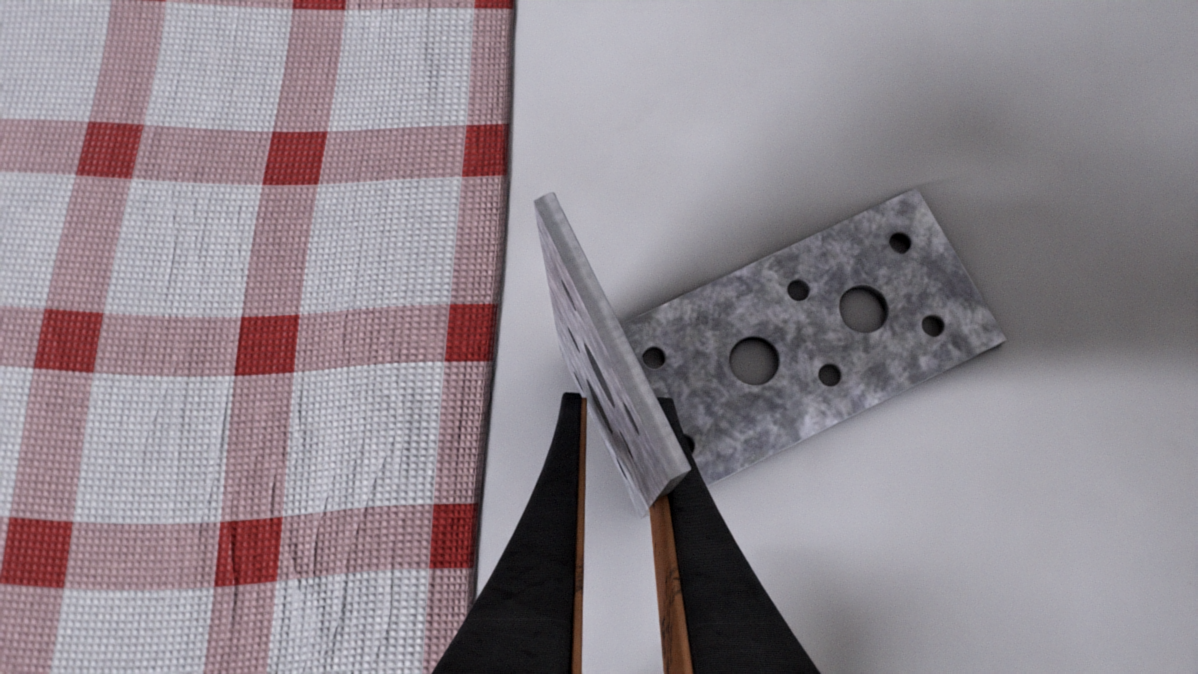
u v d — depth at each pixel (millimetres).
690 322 210
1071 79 228
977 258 217
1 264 213
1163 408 210
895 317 211
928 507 204
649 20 231
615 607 199
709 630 117
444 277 213
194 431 204
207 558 198
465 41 227
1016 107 226
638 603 199
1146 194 221
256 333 209
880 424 208
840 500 204
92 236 214
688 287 215
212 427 205
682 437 166
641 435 124
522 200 220
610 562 201
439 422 206
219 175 218
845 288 212
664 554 138
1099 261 217
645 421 117
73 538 199
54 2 228
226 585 197
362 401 206
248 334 209
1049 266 217
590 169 222
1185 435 208
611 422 161
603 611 199
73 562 198
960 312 211
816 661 197
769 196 220
